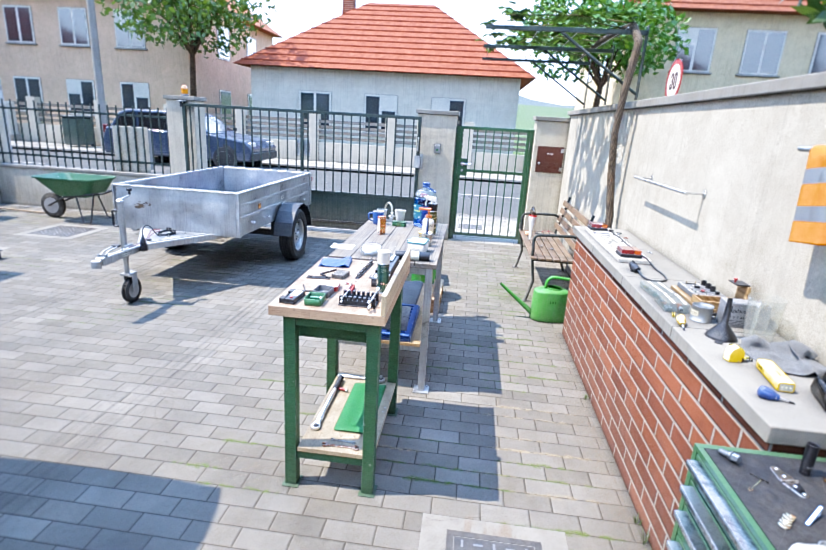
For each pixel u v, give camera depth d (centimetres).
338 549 187.5
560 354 361.8
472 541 194.4
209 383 295.9
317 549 186.9
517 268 576.7
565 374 332.5
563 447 255.7
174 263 519.9
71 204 753.0
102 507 200.5
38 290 424.4
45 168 740.8
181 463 227.9
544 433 266.6
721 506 109.1
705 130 260.4
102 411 262.9
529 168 668.4
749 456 122.9
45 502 201.3
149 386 289.0
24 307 388.1
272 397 285.2
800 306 175.9
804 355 164.0
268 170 638.8
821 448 125.3
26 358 312.1
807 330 171.3
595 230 348.7
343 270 235.7
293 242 536.7
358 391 257.2
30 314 376.2
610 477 235.5
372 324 190.1
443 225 385.2
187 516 198.5
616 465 244.3
